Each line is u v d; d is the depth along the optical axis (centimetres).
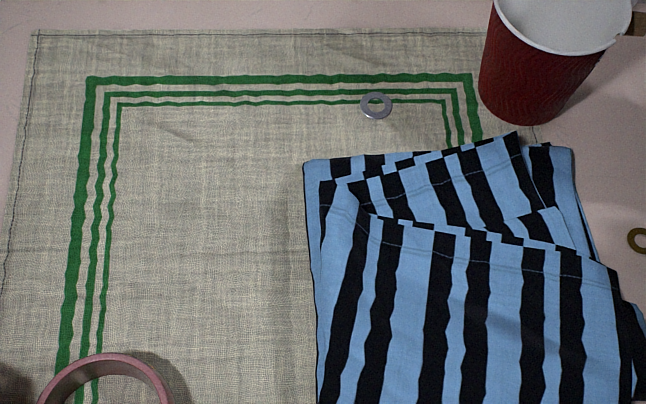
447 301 50.0
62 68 59.3
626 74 61.7
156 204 54.1
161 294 51.2
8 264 51.6
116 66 59.6
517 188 54.5
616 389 47.6
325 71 60.3
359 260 49.8
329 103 59.0
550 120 59.3
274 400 48.3
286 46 61.3
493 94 57.2
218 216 54.0
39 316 50.1
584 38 56.8
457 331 48.6
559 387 47.3
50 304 50.5
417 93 59.8
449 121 58.7
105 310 50.5
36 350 49.1
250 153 56.5
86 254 52.2
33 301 50.6
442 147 57.6
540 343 48.6
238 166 56.0
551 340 48.9
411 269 51.2
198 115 57.9
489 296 50.4
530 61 51.6
